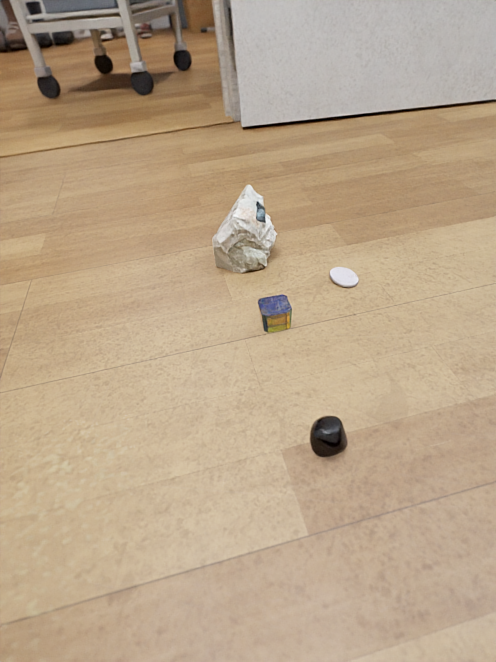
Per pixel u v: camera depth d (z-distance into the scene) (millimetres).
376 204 586
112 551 257
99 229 593
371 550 246
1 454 317
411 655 208
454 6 777
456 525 253
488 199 571
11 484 297
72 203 672
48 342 413
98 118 1082
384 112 923
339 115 898
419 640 212
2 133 1041
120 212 632
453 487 270
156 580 242
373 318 402
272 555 248
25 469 305
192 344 394
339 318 406
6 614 235
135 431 323
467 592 226
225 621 224
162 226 585
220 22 852
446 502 263
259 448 303
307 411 325
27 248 567
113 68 1687
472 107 901
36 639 225
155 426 325
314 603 228
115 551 256
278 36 783
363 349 372
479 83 880
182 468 296
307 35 787
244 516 267
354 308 416
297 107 878
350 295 433
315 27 779
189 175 726
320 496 273
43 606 237
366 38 800
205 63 1606
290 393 340
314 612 224
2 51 2506
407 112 910
